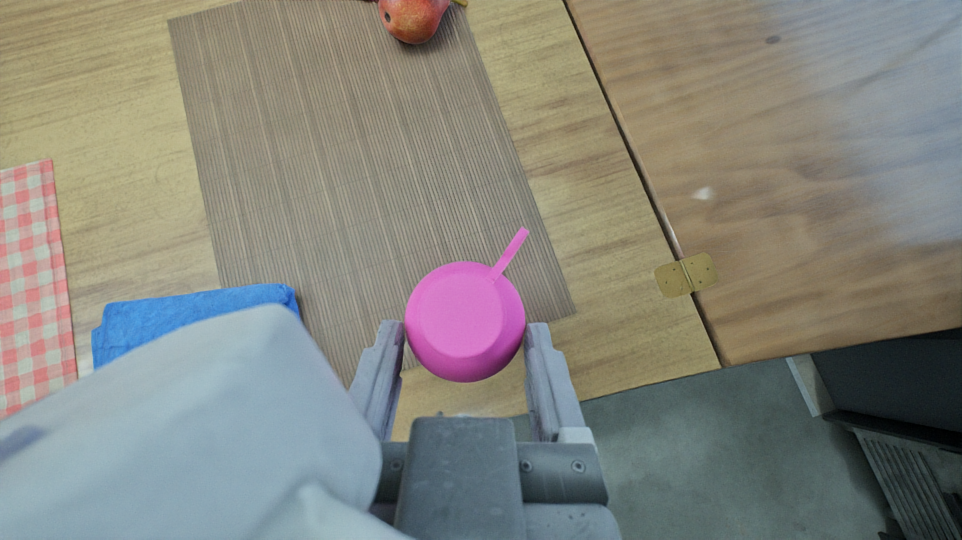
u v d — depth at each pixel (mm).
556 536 101
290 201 402
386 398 154
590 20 451
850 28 452
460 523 85
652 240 400
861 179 415
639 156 419
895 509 1143
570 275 393
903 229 404
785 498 1225
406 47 438
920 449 1019
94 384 57
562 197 409
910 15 456
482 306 162
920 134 426
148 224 400
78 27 445
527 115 427
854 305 389
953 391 935
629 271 394
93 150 415
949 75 440
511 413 367
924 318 387
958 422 946
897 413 1084
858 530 1209
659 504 1219
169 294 386
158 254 394
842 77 439
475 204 402
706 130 425
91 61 436
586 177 413
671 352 378
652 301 388
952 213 408
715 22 452
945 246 401
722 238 401
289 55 435
